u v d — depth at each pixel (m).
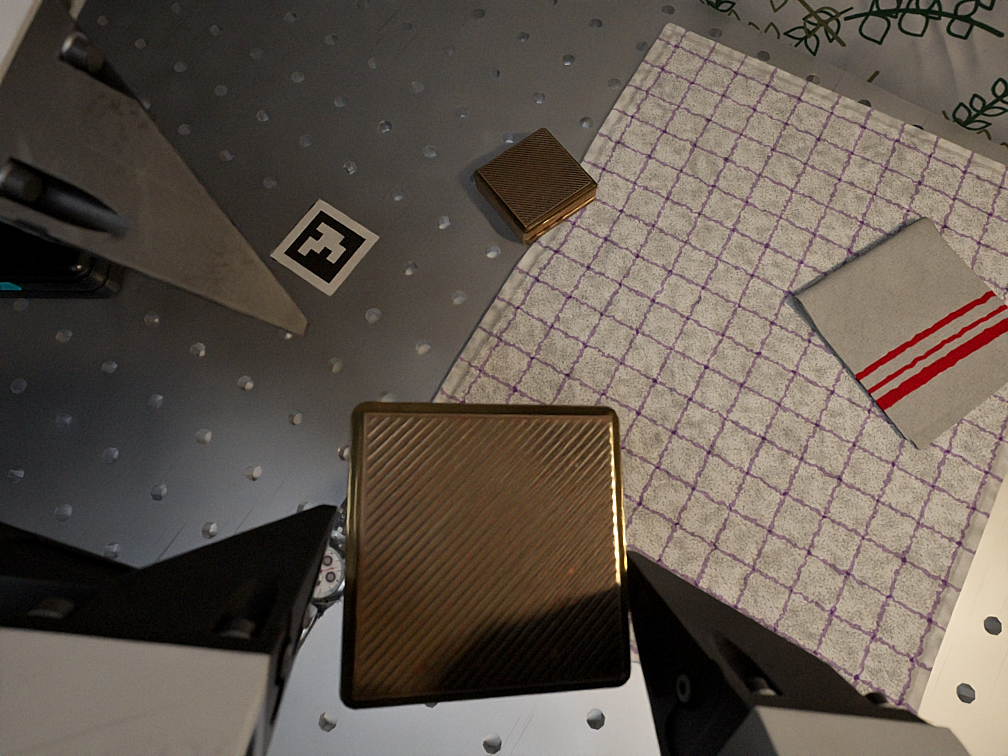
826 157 0.470
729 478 0.401
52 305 0.447
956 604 0.381
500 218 0.463
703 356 0.426
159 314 0.444
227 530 0.400
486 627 0.136
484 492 0.142
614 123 0.482
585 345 0.429
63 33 0.101
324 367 0.431
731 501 0.397
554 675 0.137
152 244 0.112
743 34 0.510
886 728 0.100
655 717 0.127
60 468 0.413
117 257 0.109
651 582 0.142
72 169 0.104
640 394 0.418
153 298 0.448
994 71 0.433
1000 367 0.416
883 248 0.435
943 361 0.418
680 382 0.421
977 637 0.375
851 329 0.425
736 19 0.514
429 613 0.134
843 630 0.374
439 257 0.454
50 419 0.423
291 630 0.103
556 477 0.146
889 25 0.447
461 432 0.143
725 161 0.470
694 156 0.472
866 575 0.383
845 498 0.397
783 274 0.443
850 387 0.418
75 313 0.445
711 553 0.388
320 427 0.419
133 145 0.109
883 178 0.464
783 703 0.102
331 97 0.497
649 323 0.433
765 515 0.394
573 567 0.142
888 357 0.419
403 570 0.135
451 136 0.485
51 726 0.068
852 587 0.381
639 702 0.368
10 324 0.444
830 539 0.390
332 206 0.468
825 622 0.376
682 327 0.432
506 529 0.141
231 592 0.099
